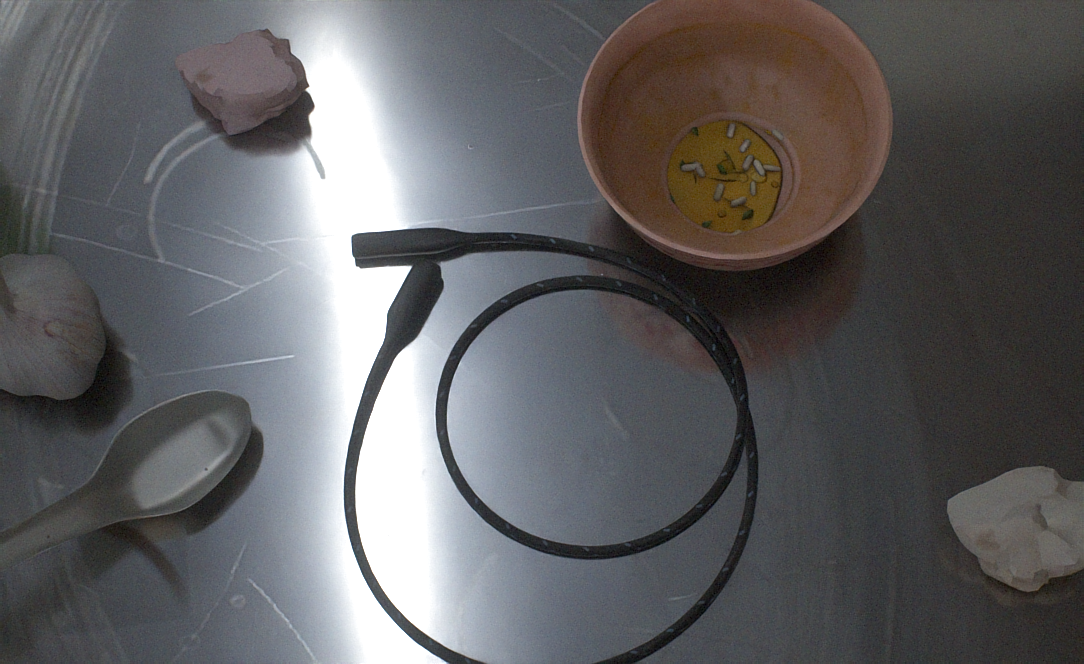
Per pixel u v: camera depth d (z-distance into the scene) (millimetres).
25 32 895
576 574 794
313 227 854
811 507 800
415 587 795
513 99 872
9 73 888
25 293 799
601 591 791
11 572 805
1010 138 855
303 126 872
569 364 826
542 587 793
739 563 793
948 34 874
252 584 799
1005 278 832
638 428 815
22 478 819
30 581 803
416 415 821
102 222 859
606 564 795
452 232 842
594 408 819
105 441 823
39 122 878
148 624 795
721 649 781
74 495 796
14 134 877
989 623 780
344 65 882
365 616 792
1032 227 840
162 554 805
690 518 796
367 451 817
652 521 801
